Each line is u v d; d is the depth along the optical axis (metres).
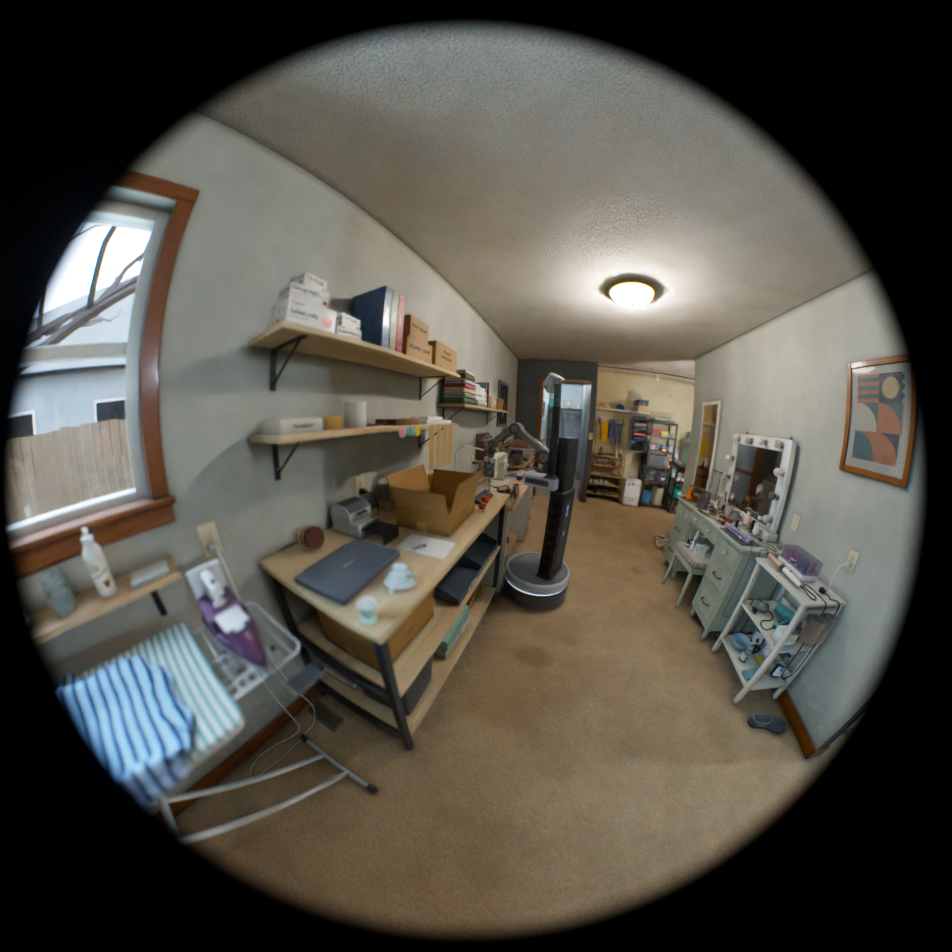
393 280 1.151
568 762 0.661
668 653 1.153
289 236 0.564
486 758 0.722
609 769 0.581
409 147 0.454
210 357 0.488
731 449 1.695
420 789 0.568
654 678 1.005
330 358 0.929
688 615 1.439
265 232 0.478
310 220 0.602
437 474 1.407
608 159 0.410
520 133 0.382
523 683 1.133
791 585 0.593
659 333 1.991
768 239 0.362
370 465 1.280
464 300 1.989
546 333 2.725
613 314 1.866
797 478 0.842
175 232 0.224
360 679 0.702
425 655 0.831
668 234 0.701
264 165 0.318
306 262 0.676
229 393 0.577
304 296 0.593
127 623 0.267
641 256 0.962
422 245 1.166
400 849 0.308
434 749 0.760
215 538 0.576
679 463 3.657
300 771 0.523
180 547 0.465
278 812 0.314
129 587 0.263
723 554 1.191
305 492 0.924
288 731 0.688
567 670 1.191
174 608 0.420
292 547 0.855
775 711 0.438
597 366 3.728
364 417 0.965
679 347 2.180
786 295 0.590
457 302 1.877
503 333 2.893
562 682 1.114
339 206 0.679
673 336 1.949
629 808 0.380
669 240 0.740
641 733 0.708
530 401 4.306
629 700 0.914
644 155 0.331
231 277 0.454
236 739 0.478
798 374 0.760
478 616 1.511
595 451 4.615
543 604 1.698
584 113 0.244
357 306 0.931
